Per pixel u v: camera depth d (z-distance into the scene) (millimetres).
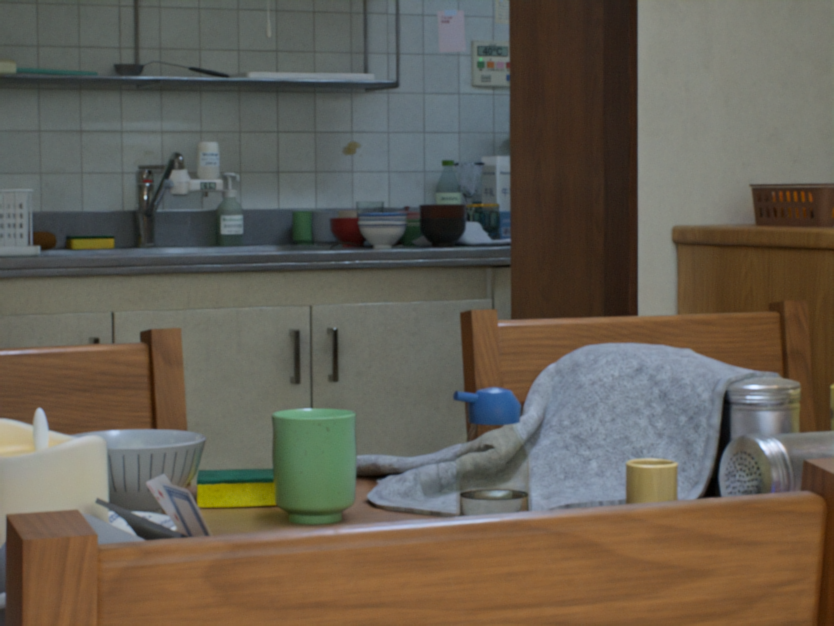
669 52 2928
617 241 2945
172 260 4289
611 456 1650
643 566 858
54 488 1076
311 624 804
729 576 876
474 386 2043
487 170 5035
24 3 4725
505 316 4645
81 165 4802
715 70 2961
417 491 1628
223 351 4365
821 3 3032
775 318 2166
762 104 2998
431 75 5164
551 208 3269
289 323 4424
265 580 793
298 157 5027
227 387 4373
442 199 5108
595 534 846
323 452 1527
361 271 4507
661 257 2941
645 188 2923
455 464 1633
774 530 880
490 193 5028
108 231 4818
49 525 761
